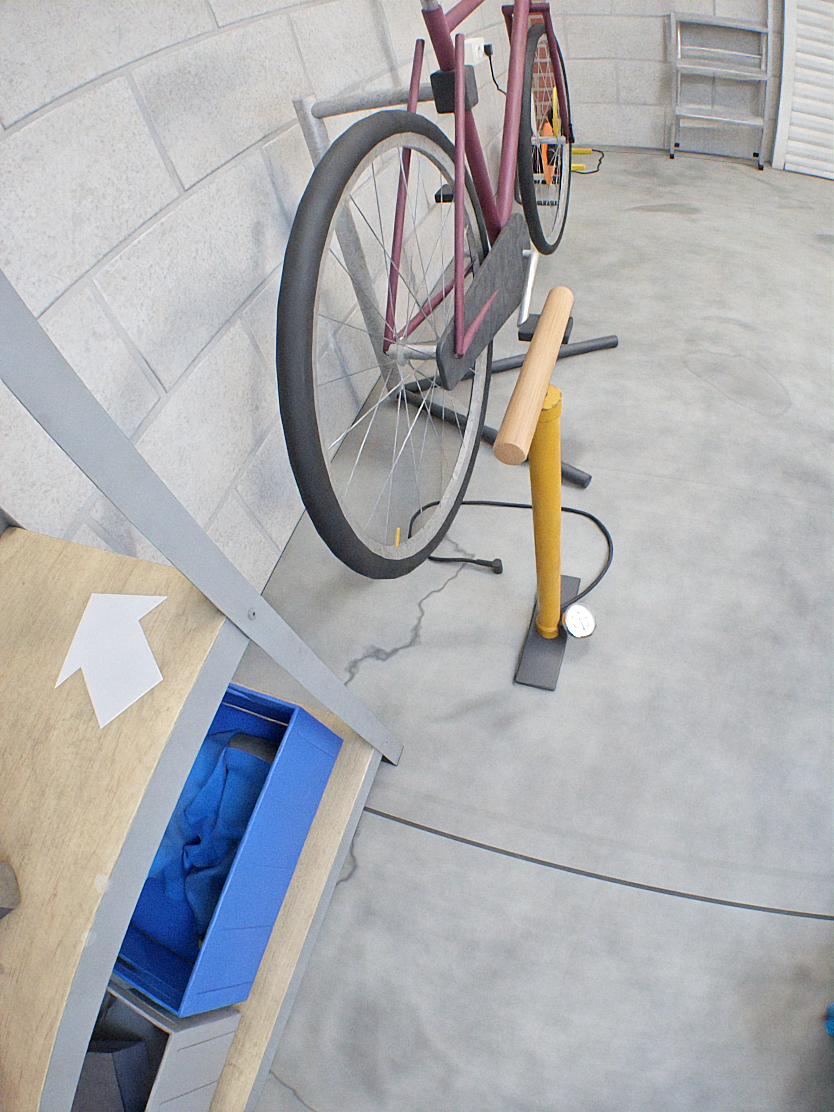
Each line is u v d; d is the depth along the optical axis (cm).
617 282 147.4
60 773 36.6
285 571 111.4
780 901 64.9
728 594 91.8
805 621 86.2
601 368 127.6
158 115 56.4
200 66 58.5
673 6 141.2
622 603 94.8
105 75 45.7
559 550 72.0
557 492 61.4
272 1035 57.7
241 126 71.4
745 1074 52.6
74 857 32.8
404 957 70.9
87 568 47.5
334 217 47.0
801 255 145.9
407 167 65.7
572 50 179.8
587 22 165.5
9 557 51.3
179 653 40.5
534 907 72.0
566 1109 55.3
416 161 129.9
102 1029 57.2
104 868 32.1
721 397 116.6
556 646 91.6
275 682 98.5
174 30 50.9
